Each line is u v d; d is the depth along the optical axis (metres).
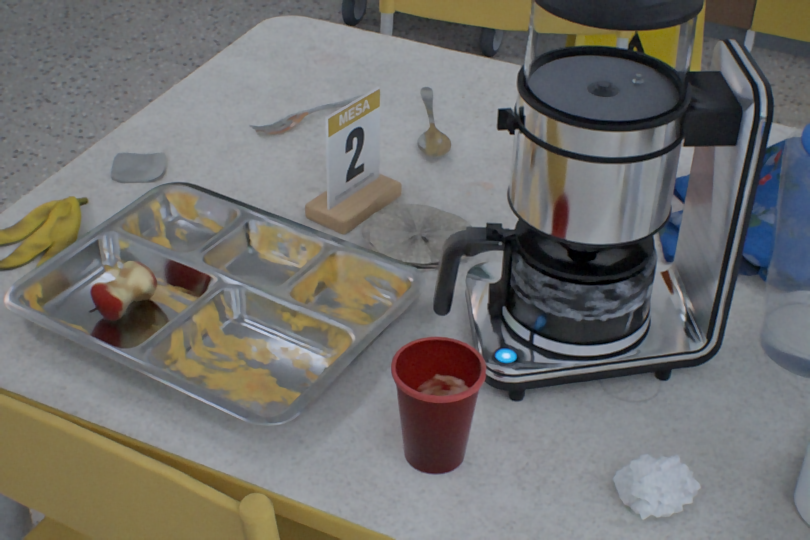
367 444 1.014
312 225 1.274
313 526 0.966
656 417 1.048
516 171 0.998
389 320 1.100
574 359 1.052
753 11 2.898
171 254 1.176
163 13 3.078
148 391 1.061
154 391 1.061
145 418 1.034
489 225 1.059
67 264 1.169
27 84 2.757
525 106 0.956
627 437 1.027
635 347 1.069
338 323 1.095
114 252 1.206
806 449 1.019
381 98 1.502
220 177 1.347
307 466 0.992
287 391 1.065
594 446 1.017
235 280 1.144
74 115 2.646
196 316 1.108
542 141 0.949
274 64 1.571
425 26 3.046
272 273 1.204
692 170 1.088
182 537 0.957
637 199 0.960
